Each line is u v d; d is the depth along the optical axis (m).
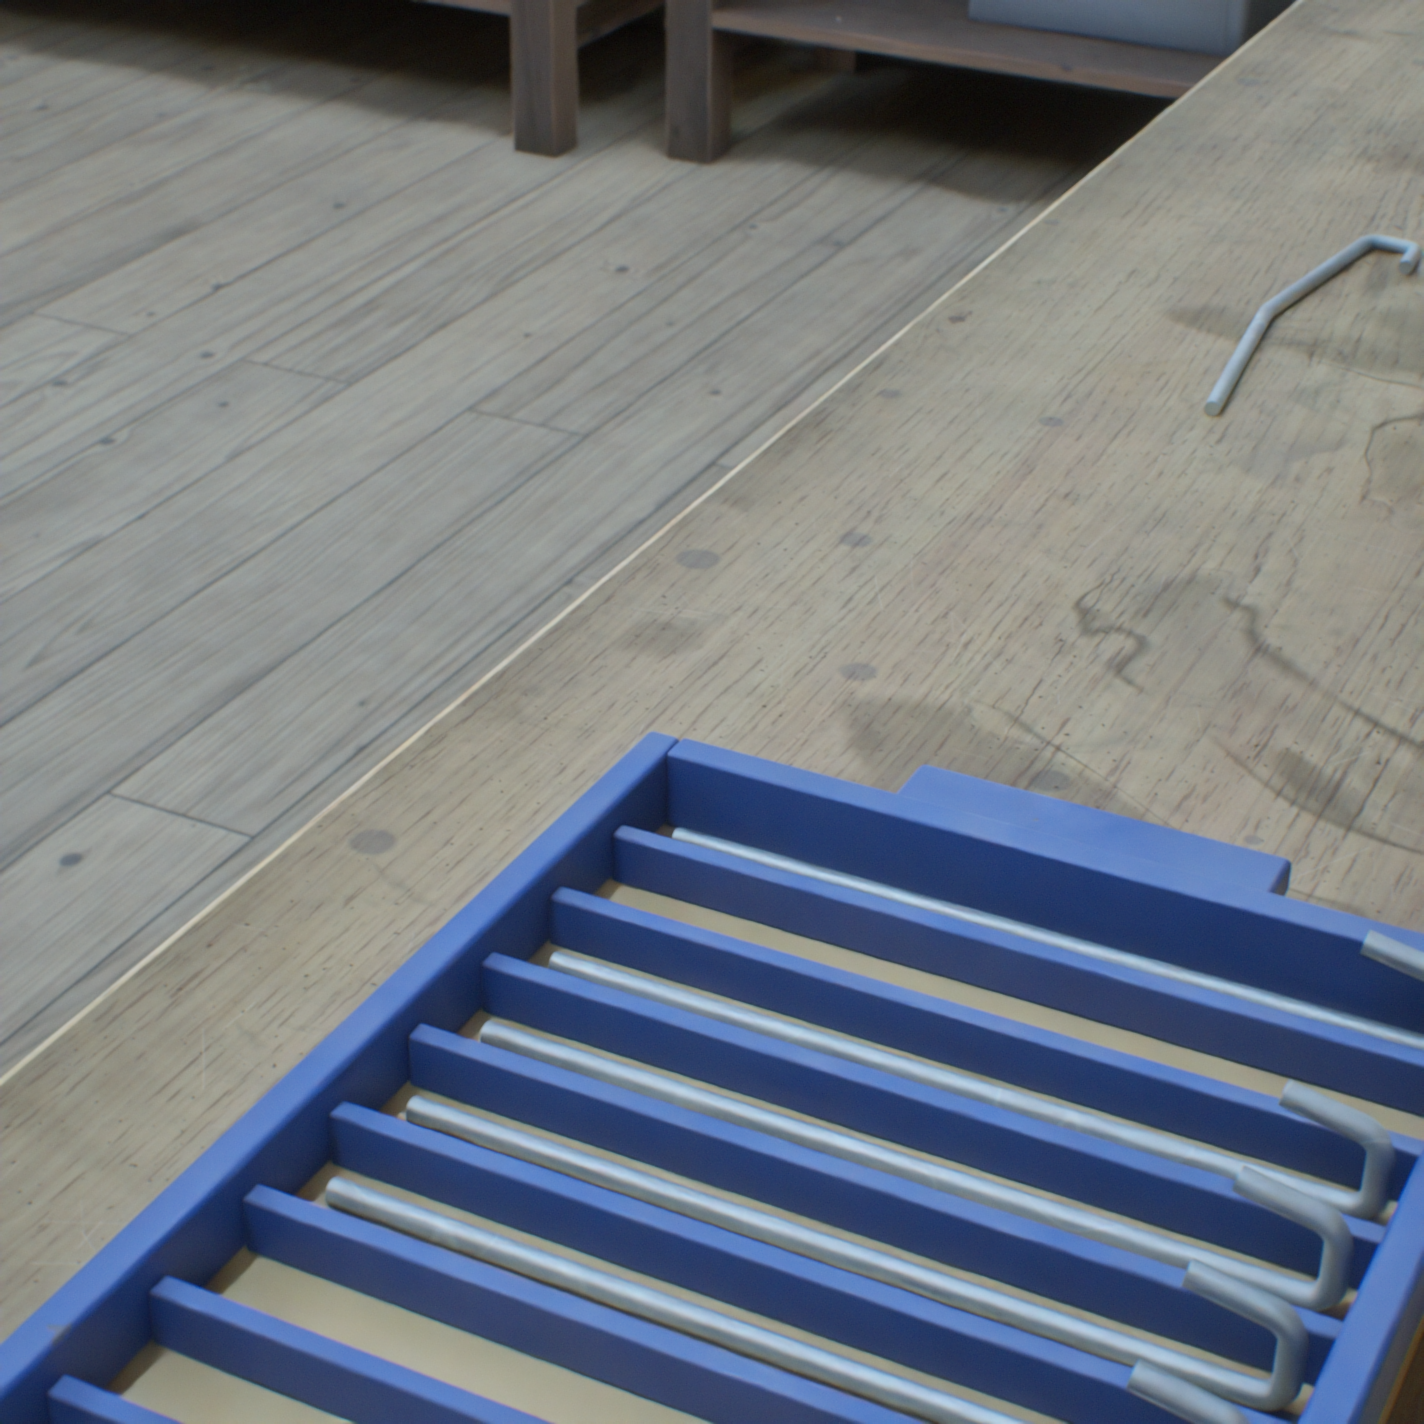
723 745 0.787
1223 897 0.666
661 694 0.812
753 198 3.912
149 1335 0.559
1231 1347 0.558
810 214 3.857
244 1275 0.579
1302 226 1.166
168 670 2.702
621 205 3.880
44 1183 0.617
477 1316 0.561
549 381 3.334
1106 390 1.012
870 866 0.708
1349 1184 0.607
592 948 0.679
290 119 4.199
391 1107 0.628
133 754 2.562
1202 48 3.769
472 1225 0.585
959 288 1.099
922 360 1.034
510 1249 0.579
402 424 3.219
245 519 2.996
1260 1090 0.637
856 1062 0.639
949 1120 0.609
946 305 1.083
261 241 3.740
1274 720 0.802
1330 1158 0.606
